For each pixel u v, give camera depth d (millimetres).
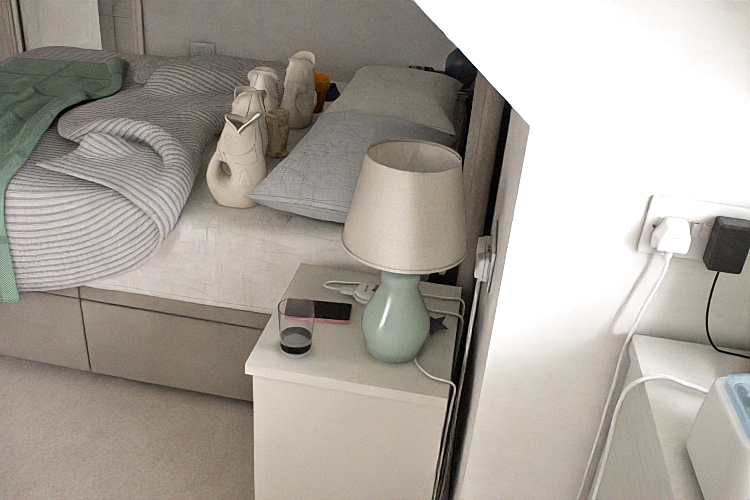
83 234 1814
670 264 980
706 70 854
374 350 1386
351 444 1418
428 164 1341
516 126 1229
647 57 860
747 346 1017
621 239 975
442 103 2479
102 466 1818
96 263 1850
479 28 879
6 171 1872
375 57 3918
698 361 969
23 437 1884
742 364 970
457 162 1275
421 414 1351
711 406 743
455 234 1237
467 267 1669
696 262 971
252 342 1924
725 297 988
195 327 1934
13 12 4192
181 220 1801
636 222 960
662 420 853
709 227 932
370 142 1922
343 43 3913
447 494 1706
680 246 930
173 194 1778
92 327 2001
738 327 1006
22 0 4226
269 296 1842
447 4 873
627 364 1066
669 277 989
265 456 1476
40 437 1889
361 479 1458
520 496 1227
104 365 2061
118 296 1932
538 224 987
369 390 1330
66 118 2221
